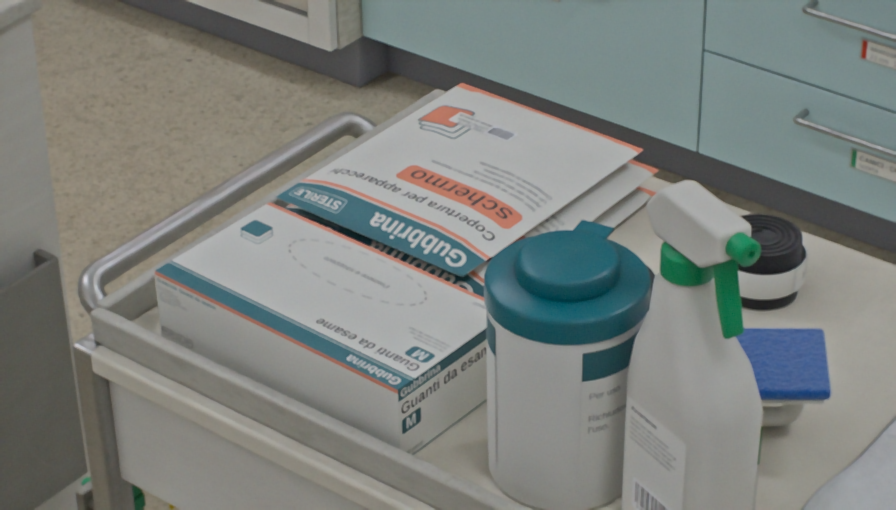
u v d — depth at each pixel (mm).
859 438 1514
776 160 3338
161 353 1579
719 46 3306
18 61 2186
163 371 1588
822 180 3299
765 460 1496
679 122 3428
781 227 1658
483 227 1648
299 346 1514
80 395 1653
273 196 1751
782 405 1518
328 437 1497
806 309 1651
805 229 3428
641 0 3362
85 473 2454
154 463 1654
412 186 1693
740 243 1254
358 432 1485
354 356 1496
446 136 1759
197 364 1557
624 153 1752
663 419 1345
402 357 1494
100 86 3873
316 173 1734
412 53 3840
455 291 1562
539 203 1683
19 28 2171
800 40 3203
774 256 1624
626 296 1382
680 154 3553
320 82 3869
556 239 1412
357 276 1581
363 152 1751
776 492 1466
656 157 3589
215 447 1591
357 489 1483
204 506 1637
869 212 3269
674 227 1295
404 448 1495
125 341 1602
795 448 1506
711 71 3339
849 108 3203
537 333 1370
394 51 3867
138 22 4088
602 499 1452
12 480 2353
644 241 1737
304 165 3622
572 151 1739
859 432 1520
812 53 3200
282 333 1521
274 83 3869
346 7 3735
